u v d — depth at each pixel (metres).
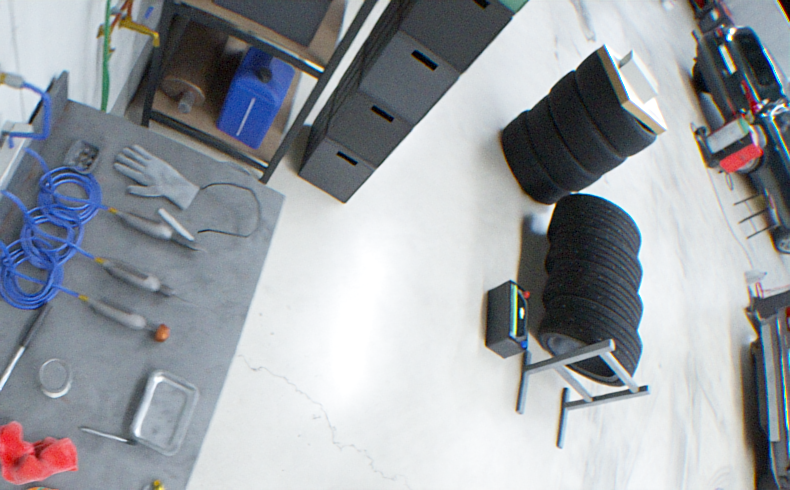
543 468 2.028
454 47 1.058
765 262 2.240
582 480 2.027
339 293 2.060
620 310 1.492
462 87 2.157
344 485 2.013
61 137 1.151
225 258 1.136
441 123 2.133
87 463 1.107
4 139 0.997
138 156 1.127
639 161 2.192
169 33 2.134
